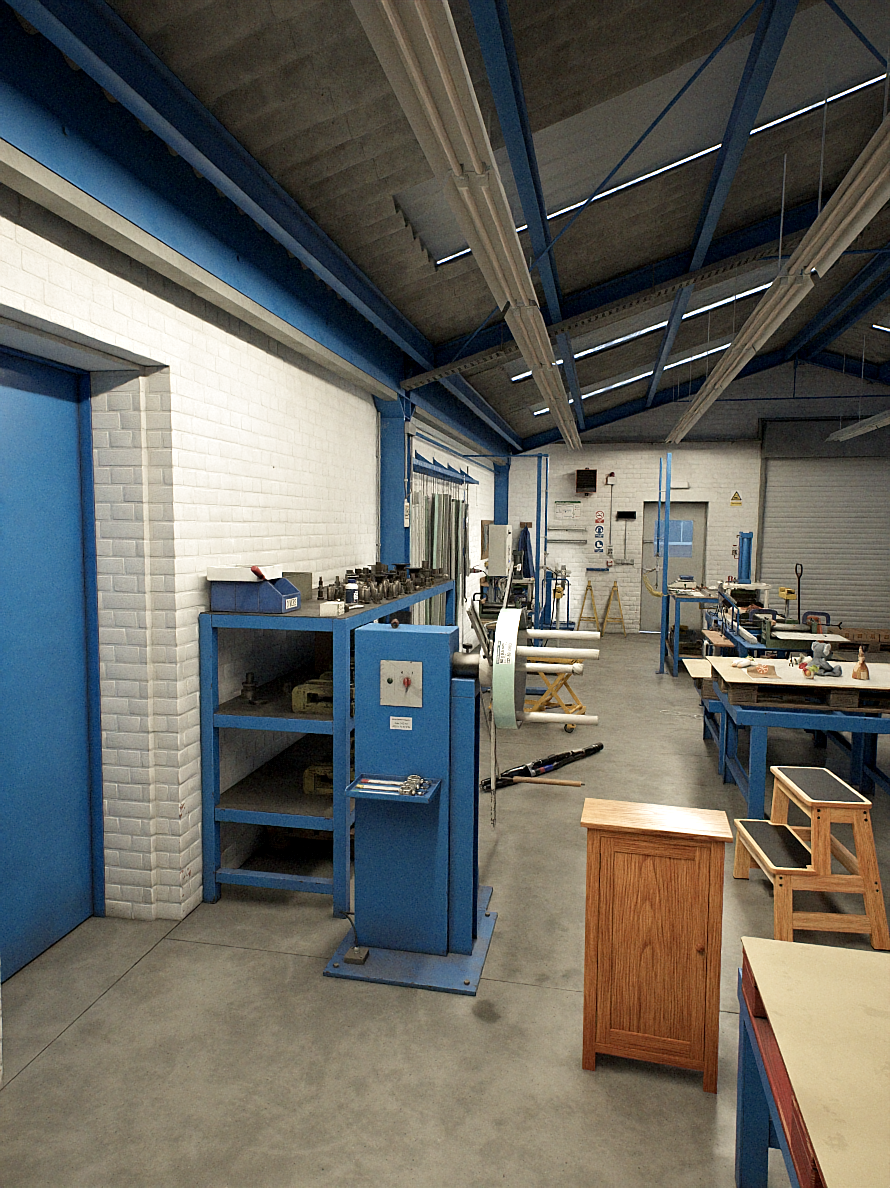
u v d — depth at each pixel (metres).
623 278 5.712
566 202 4.236
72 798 3.300
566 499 12.658
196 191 2.989
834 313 8.971
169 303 3.193
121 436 3.253
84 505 3.299
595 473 12.300
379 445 6.056
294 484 4.509
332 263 3.829
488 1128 2.273
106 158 2.458
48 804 3.160
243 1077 2.471
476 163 2.510
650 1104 2.375
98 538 3.317
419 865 3.107
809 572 11.956
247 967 3.069
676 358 9.829
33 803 3.077
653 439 12.304
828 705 4.403
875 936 3.257
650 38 3.067
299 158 3.078
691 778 5.405
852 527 11.792
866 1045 1.583
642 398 11.874
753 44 3.232
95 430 3.277
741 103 3.662
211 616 3.459
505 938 3.295
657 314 7.683
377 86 2.800
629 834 2.421
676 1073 2.508
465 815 3.082
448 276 4.740
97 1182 2.090
